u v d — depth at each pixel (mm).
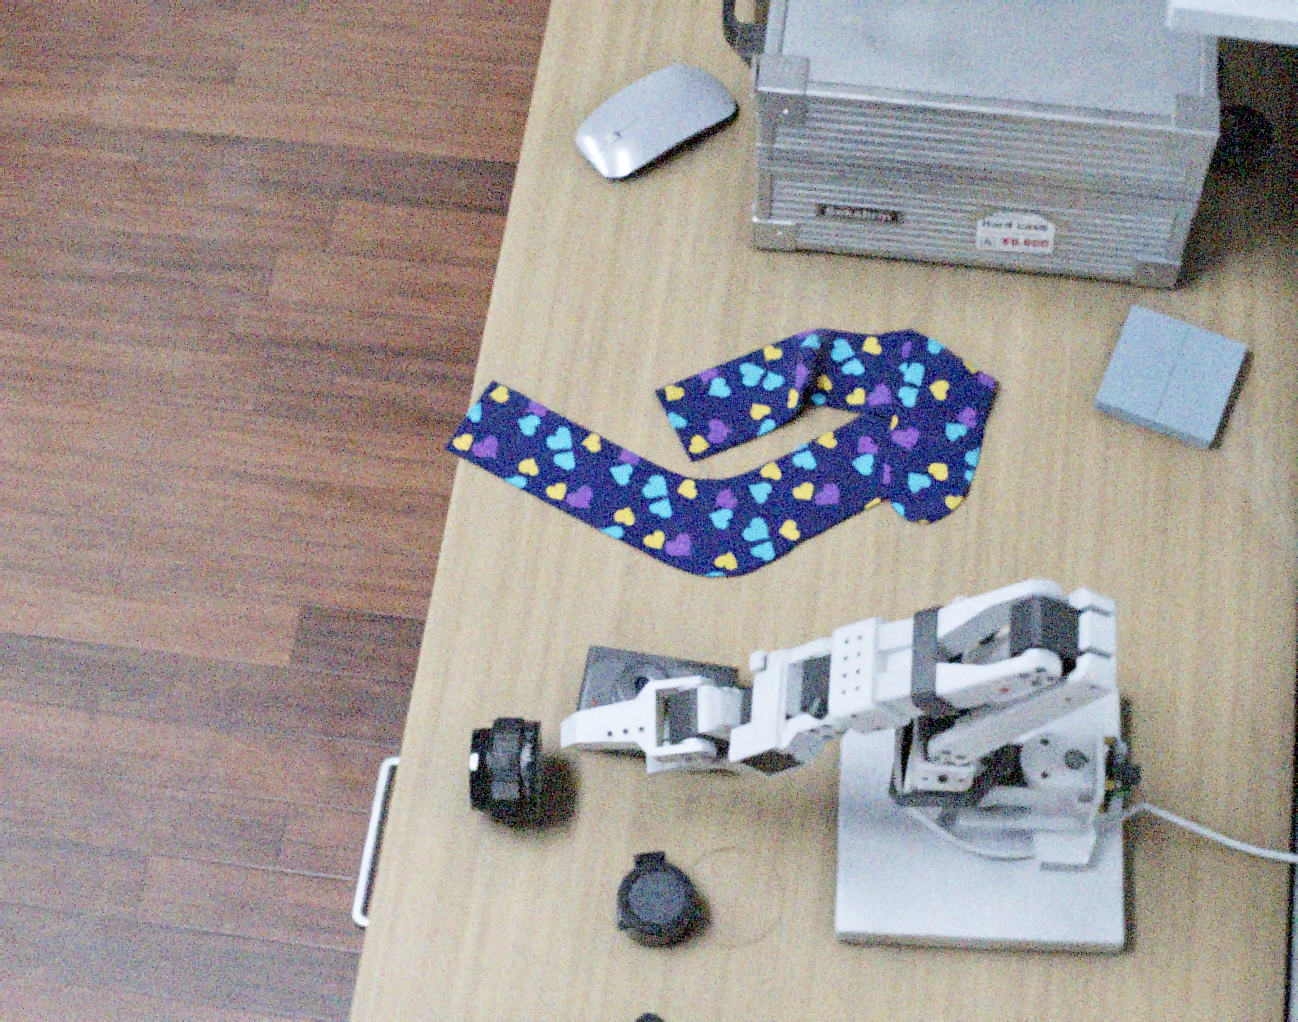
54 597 2528
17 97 2819
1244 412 1685
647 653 1582
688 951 1518
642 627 1617
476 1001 1505
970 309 1725
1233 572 1630
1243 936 1517
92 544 2555
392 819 1559
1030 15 1621
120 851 2402
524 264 1745
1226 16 1251
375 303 2684
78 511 2573
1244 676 1596
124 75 2830
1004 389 1695
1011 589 1341
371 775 2436
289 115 2800
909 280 1736
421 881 1540
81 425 2620
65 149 2784
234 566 2542
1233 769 1567
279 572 2538
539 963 1515
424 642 1615
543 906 1532
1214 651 1605
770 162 1659
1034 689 1347
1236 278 1735
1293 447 1673
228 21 2863
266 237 2725
